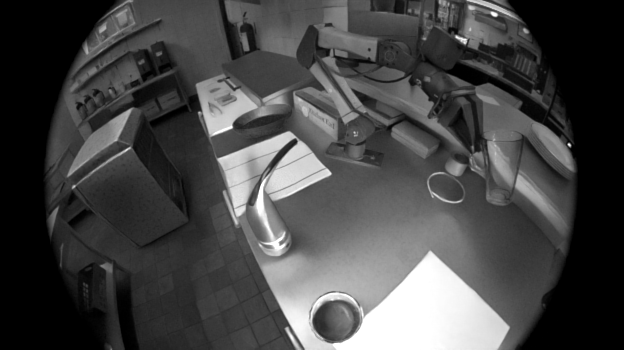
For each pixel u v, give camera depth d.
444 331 0.278
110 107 2.293
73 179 0.748
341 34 0.391
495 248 0.373
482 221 0.432
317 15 0.904
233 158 0.687
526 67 1.259
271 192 0.561
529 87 1.294
